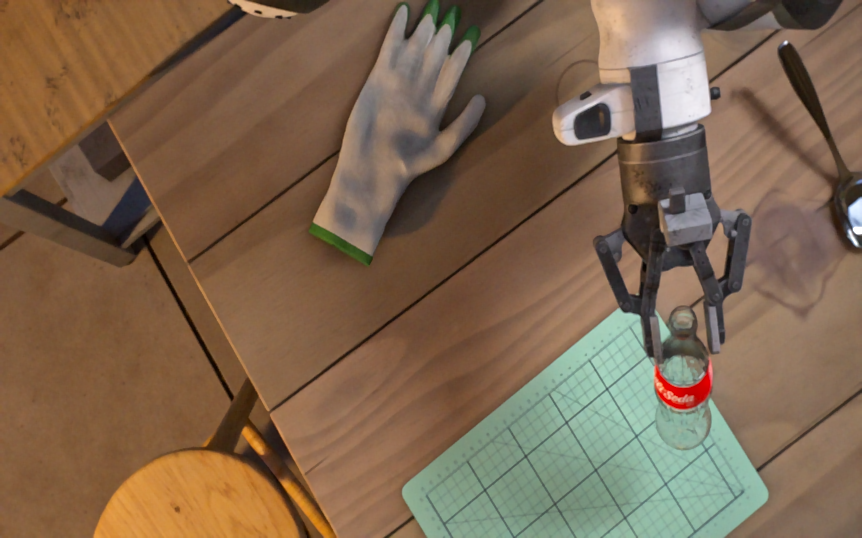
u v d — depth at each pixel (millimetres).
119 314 2220
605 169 1491
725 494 1469
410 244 1485
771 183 1491
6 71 1512
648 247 1253
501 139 1492
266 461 2046
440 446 1473
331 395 1476
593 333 1478
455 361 1478
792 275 1485
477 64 1497
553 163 1491
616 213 1488
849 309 1484
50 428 2209
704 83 1217
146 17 1516
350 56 1496
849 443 1475
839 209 1482
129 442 2208
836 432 1476
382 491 1470
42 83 1511
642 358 1476
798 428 1476
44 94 1510
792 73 1439
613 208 1488
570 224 1487
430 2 1491
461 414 1475
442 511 1466
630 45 1198
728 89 1496
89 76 1512
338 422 1474
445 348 1479
